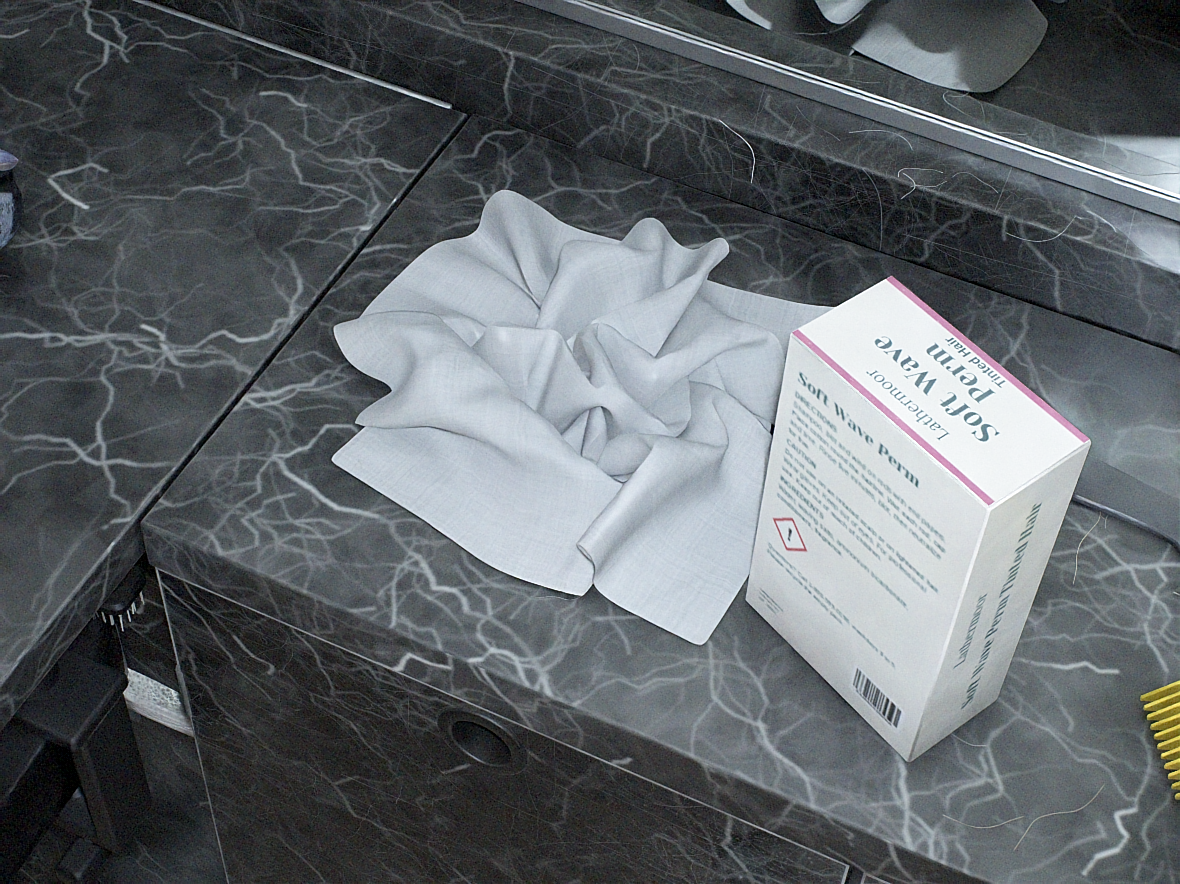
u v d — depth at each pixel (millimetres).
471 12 960
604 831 813
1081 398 865
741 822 757
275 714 874
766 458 817
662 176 954
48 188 929
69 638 782
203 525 797
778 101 923
